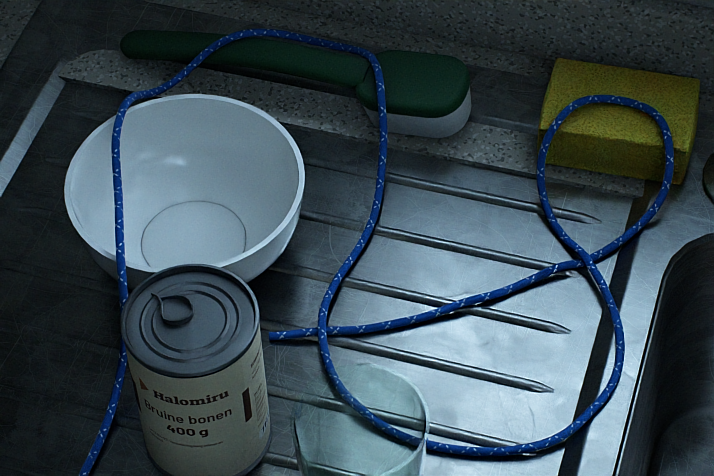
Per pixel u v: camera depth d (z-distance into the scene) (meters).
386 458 1.016
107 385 1.054
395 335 1.072
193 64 1.178
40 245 1.125
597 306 1.082
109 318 1.086
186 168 1.137
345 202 1.141
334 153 1.169
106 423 1.027
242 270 1.041
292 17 1.248
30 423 1.038
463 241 1.118
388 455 1.017
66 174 1.077
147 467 1.016
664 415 1.207
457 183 1.149
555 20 1.184
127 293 1.027
